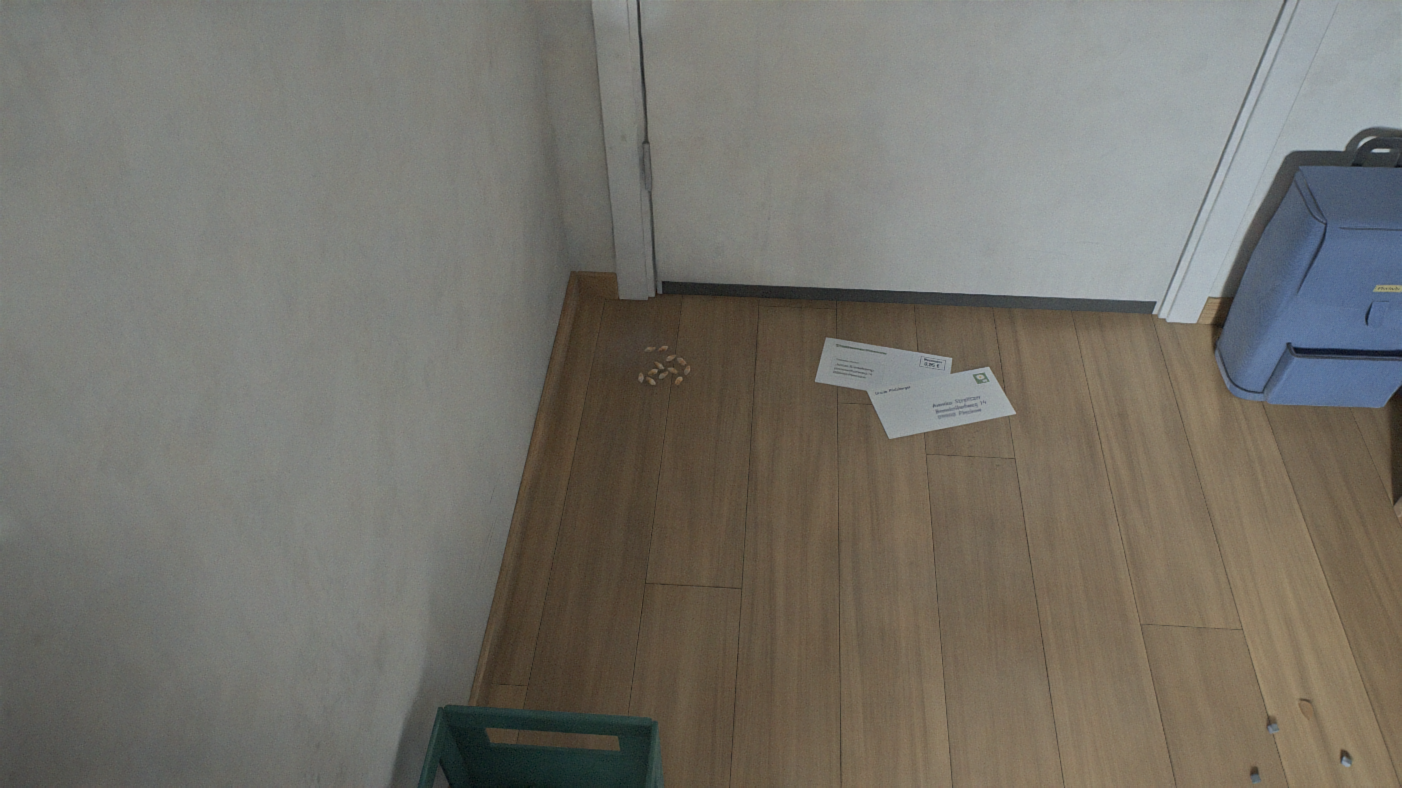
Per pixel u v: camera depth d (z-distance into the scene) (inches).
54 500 22.21
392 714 43.56
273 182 31.16
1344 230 59.73
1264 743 55.31
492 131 54.48
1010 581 61.92
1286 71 61.38
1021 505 65.50
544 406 68.23
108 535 24.10
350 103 36.44
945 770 54.53
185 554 27.35
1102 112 64.62
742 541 63.95
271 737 32.72
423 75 43.67
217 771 29.51
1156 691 57.29
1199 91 63.16
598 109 66.98
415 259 43.75
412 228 43.22
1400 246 59.86
